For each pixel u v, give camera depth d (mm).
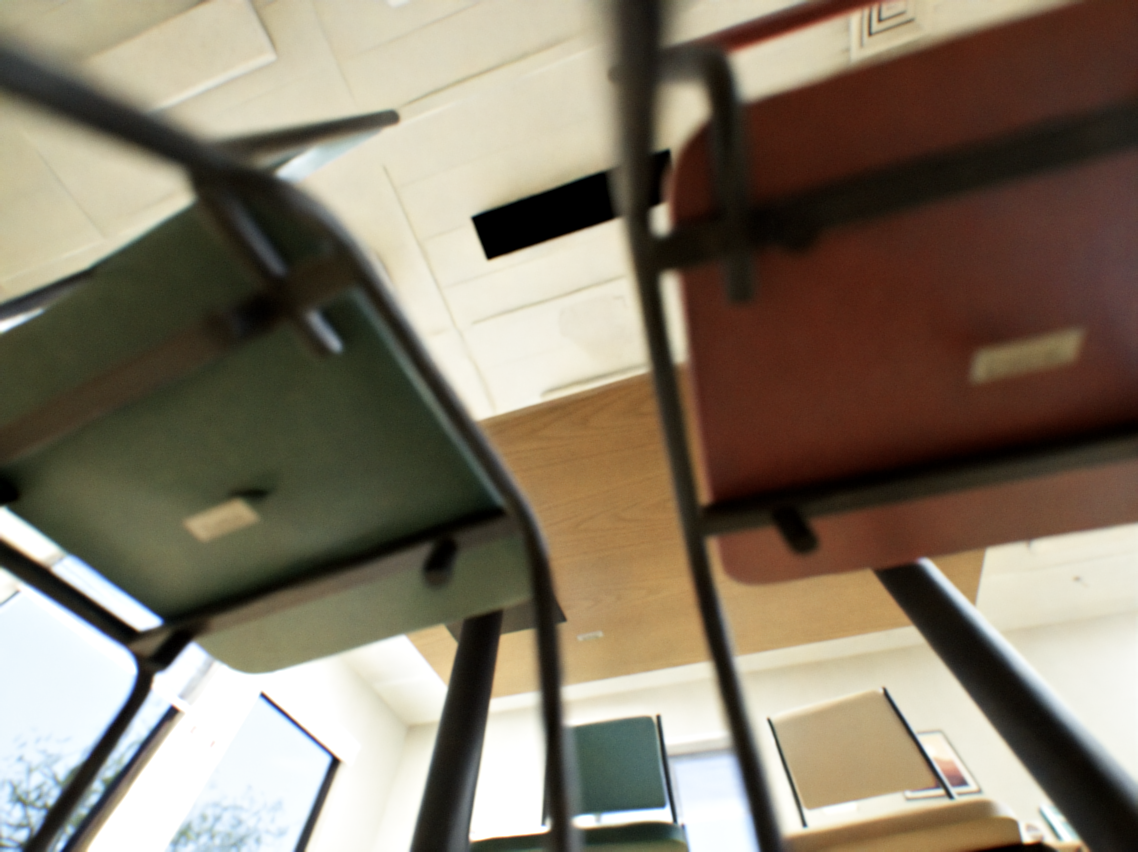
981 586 4179
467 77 2308
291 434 319
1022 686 464
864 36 2202
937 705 4145
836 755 1105
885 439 316
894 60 214
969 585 838
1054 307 268
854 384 295
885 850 687
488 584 395
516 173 2523
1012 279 260
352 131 416
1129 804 376
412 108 2359
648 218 222
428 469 333
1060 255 253
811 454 323
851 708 1176
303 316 259
